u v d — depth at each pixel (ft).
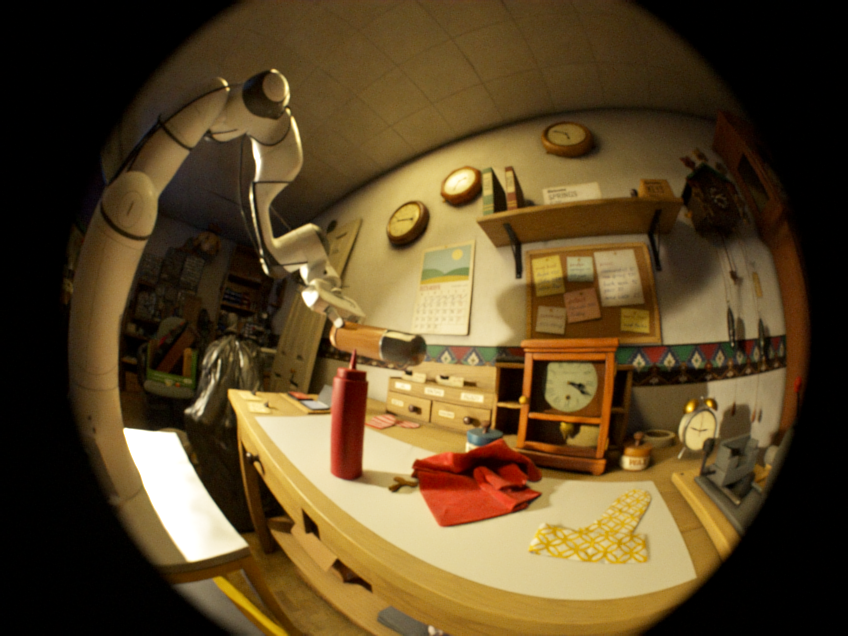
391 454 1.385
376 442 1.574
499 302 2.706
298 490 0.722
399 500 0.834
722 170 0.684
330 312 1.584
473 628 0.243
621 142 1.989
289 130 0.995
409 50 1.833
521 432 1.380
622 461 0.987
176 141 0.301
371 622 0.660
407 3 0.897
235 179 4.253
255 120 0.721
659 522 0.349
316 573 1.149
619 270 1.941
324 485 0.827
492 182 2.390
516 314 2.562
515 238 2.546
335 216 5.767
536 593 0.267
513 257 2.715
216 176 3.844
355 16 1.017
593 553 0.359
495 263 2.836
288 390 3.973
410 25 1.339
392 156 4.353
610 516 0.541
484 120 3.219
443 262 3.269
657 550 0.212
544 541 0.501
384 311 3.743
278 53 1.275
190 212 5.032
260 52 1.059
